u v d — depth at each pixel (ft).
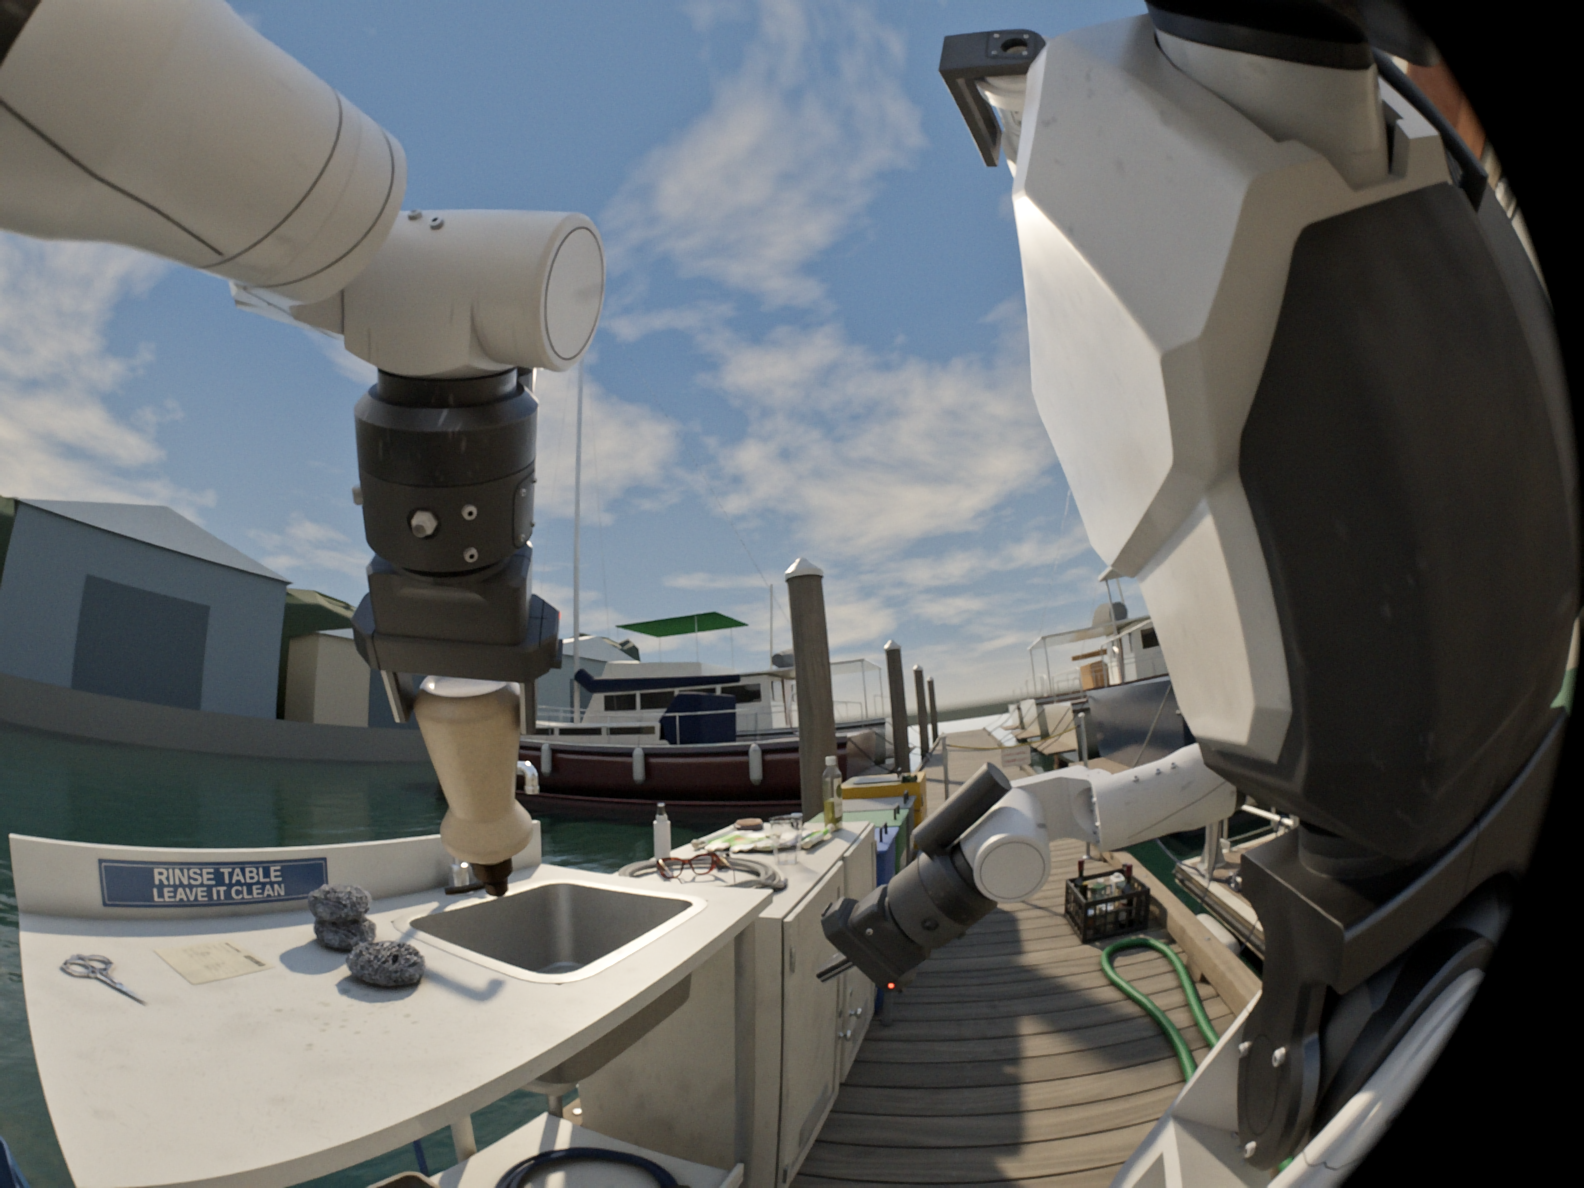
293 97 0.293
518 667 0.969
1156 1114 1.610
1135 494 0.541
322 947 1.597
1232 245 0.246
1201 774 0.945
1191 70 0.232
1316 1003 0.172
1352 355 0.189
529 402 0.816
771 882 3.386
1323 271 0.194
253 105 0.261
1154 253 0.329
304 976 1.321
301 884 1.996
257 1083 0.687
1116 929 5.065
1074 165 0.393
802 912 3.006
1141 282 0.352
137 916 1.287
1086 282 0.440
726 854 4.294
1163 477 0.434
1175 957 3.657
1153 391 0.389
